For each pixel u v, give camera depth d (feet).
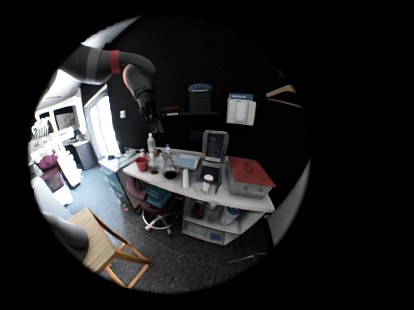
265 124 1.486
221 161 1.566
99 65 0.532
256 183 0.985
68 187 4.627
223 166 2.151
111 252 0.641
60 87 3.648
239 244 1.893
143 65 0.767
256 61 0.973
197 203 2.511
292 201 1.242
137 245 2.319
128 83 0.940
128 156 3.137
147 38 1.688
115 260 1.656
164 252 2.128
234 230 1.506
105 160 3.073
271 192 1.865
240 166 1.464
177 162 2.508
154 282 1.178
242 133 1.880
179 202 4.153
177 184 1.703
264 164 1.802
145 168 2.142
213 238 2.143
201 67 1.656
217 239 2.077
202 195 1.383
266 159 1.733
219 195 1.324
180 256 1.972
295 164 1.235
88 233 0.785
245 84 1.376
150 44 1.782
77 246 0.499
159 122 1.184
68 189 4.294
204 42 1.271
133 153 3.306
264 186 0.924
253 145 1.827
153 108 1.115
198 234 2.407
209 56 1.429
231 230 1.530
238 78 1.393
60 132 3.570
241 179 1.134
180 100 2.306
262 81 1.129
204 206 2.329
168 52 1.758
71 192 4.380
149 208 2.282
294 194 1.247
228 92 1.660
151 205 2.269
